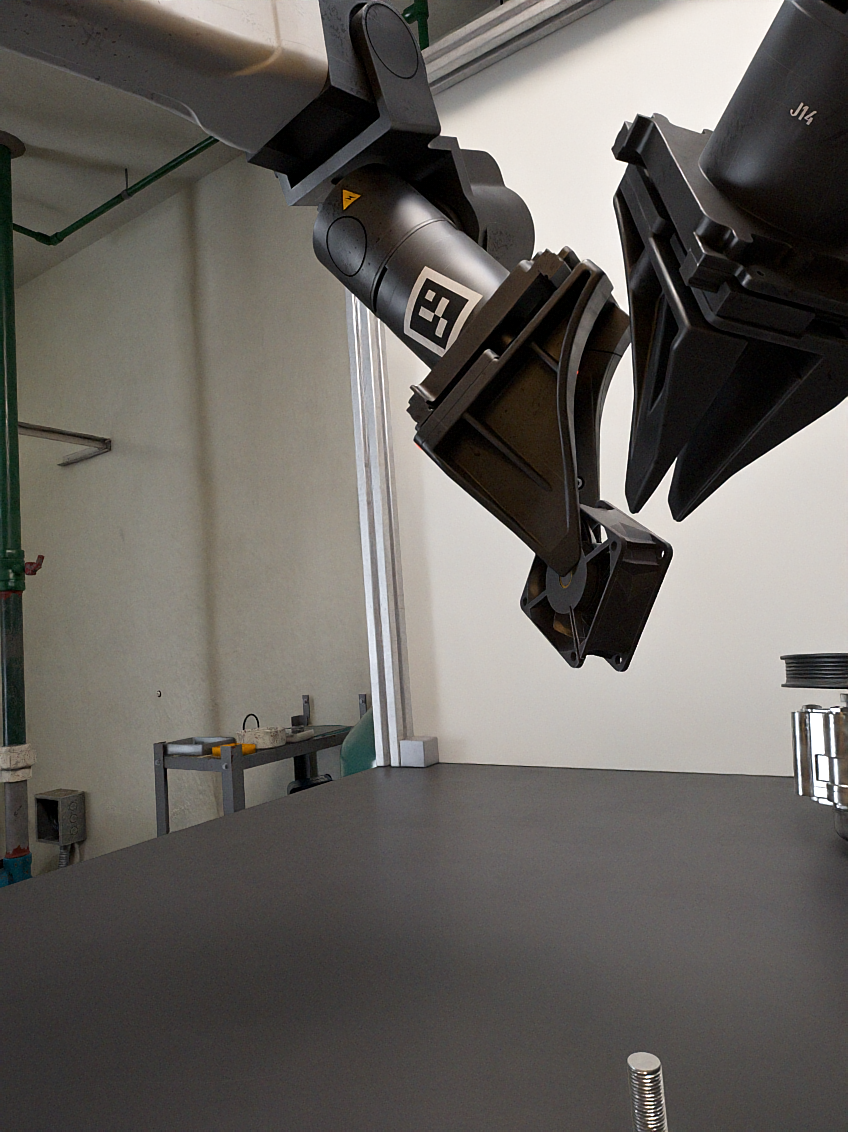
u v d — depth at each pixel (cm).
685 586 85.1
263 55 29.8
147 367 278.8
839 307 21.5
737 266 21.2
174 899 54.5
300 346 235.3
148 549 275.1
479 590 99.6
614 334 35.2
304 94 31.8
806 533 78.5
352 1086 30.3
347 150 34.8
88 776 291.7
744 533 81.8
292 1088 30.5
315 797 85.8
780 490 80.0
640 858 56.0
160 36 27.6
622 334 35.0
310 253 234.1
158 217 277.9
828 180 21.0
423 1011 35.9
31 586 319.2
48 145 241.7
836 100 19.7
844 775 52.1
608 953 40.6
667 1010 34.4
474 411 31.8
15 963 45.1
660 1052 31.1
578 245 93.5
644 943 41.5
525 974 38.9
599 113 92.6
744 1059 30.2
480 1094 29.2
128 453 283.7
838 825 54.7
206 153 251.4
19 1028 37.1
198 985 40.4
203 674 256.0
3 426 228.2
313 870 58.9
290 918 49.1
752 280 20.8
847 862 51.9
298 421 234.7
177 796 261.6
